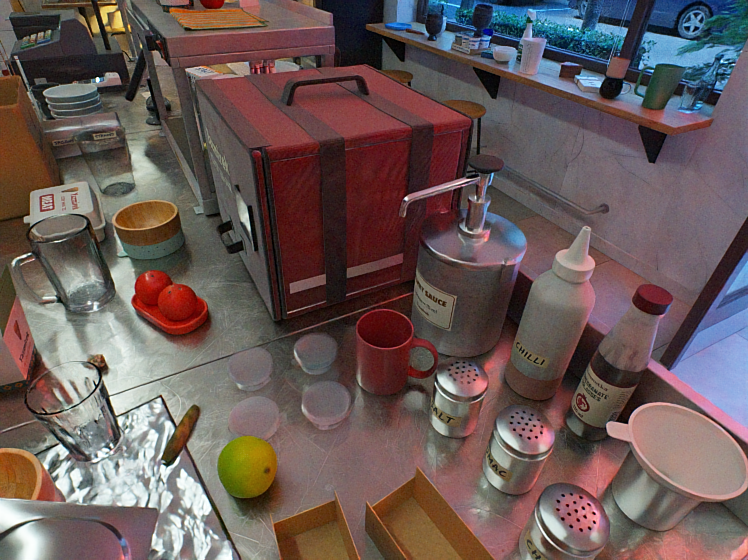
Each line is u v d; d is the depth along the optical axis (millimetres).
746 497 514
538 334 590
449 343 705
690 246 2158
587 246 531
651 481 480
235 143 658
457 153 743
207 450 584
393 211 745
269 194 628
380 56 4046
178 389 660
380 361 614
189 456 577
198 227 1016
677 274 2250
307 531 507
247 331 758
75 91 1471
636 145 2255
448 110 751
